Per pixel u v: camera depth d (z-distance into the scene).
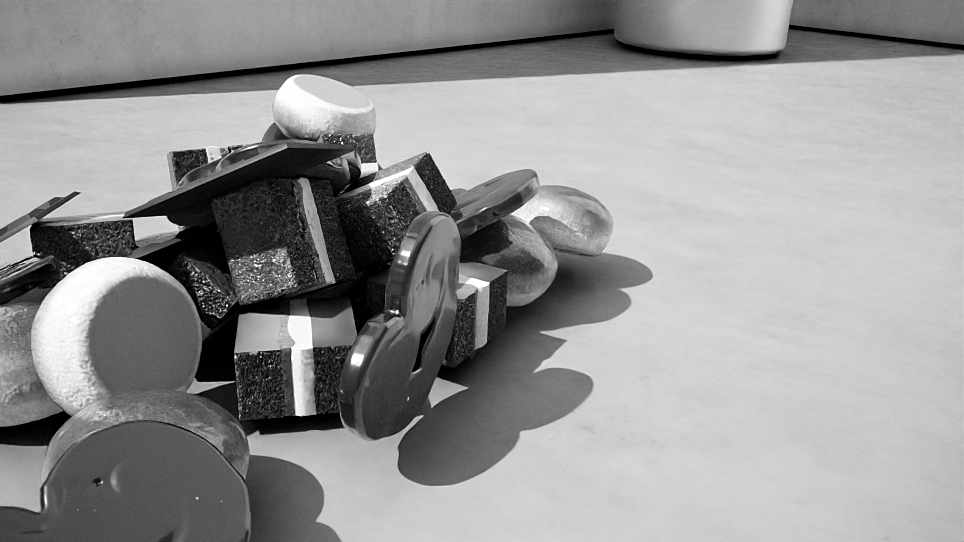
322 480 0.481
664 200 0.982
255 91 1.466
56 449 0.405
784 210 0.964
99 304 0.458
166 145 1.124
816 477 0.500
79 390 0.454
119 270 0.472
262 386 0.505
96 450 0.372
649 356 0.631
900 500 0.483
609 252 0.824
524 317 0.684
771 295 0.743
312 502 0.463
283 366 0.505
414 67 1.745
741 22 1.931
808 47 2.248
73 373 0.451
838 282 0.775
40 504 0.352
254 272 0.532
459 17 1.939
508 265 0.635
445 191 0.625
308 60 1.684
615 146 1.205
